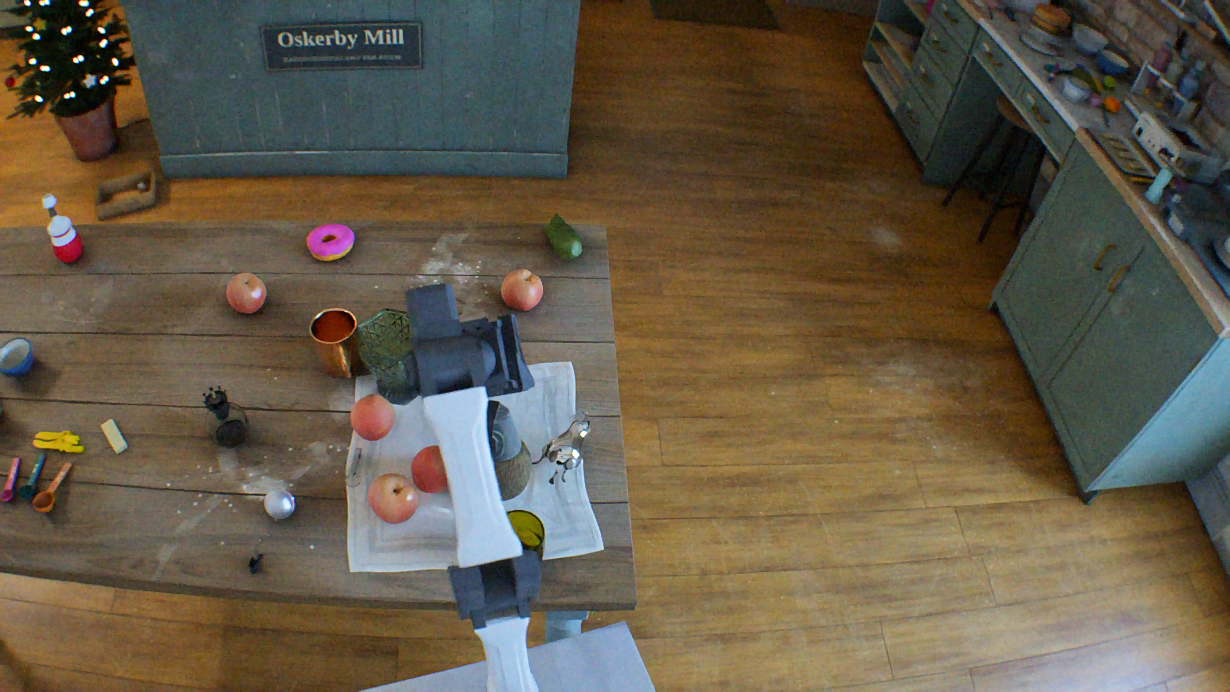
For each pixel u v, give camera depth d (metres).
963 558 2.220
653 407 2.458
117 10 3.972
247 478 1.215
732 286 2.878
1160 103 2.523
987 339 2.888
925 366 2.741
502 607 0.830
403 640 1.845
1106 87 2.631
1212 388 1.945
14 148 2.950
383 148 2.979
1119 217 2.184
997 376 2.761
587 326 1.553
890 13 3.935
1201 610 2.157
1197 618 2.134
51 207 1.373
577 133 3.422
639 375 2.537
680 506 2.232
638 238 2.987
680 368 2.580
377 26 2.561
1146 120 2.297
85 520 1.097
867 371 2.685
